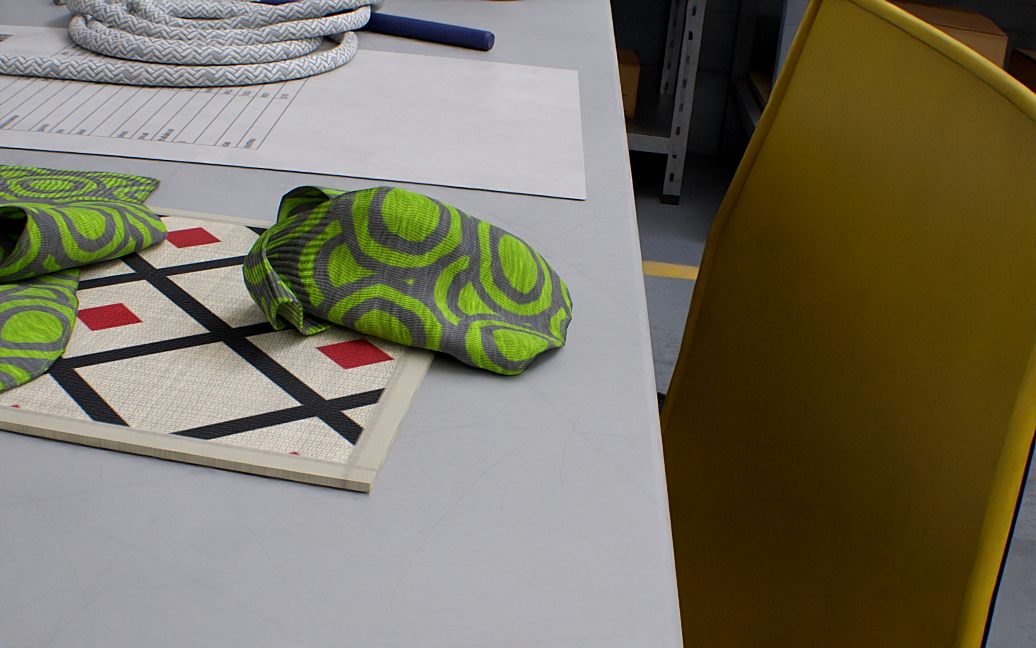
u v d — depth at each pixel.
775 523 0.658
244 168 0.510
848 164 0.640
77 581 0.265
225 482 0.306
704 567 0.714
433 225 0.376
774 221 0.707
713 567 0.707
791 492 0.648
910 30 0.596
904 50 0.605
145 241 0.411
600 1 0.908
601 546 0.298
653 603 0.280
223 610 0.262
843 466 0.592
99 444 0.312
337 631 0.261
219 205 0.471
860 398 0.588
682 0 3.331
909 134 0.590
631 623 0.273
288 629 0.259
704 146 3.487
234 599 0.266
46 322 0.352
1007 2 3.316
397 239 0.373
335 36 0.709
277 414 0.331
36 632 0.248
